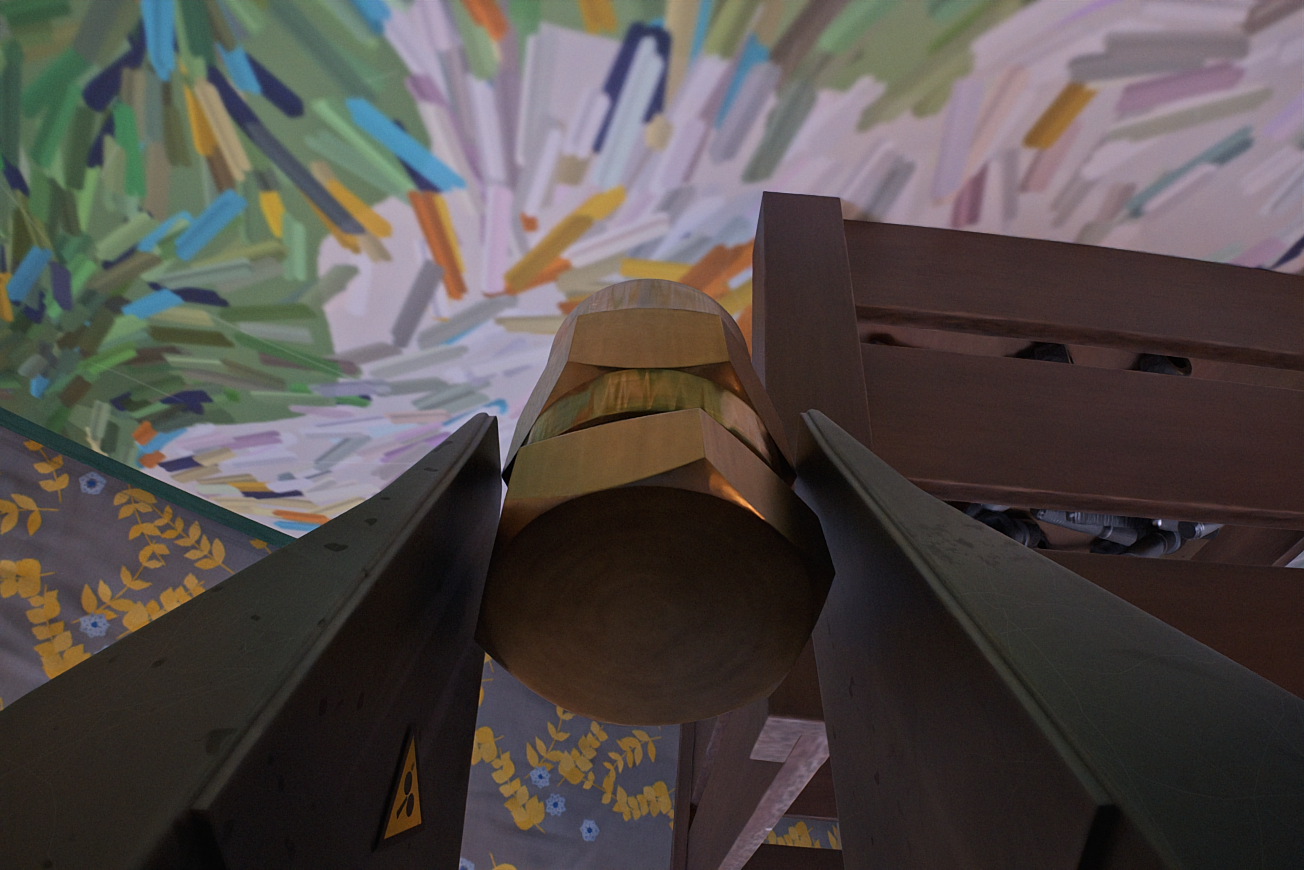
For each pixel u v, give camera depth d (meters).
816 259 0.257
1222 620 0.179
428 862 0.074
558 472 0.077
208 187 0.307
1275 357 0.251
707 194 0.288
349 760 0.057
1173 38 0.223
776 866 0.465
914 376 0.234
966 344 0.313
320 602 0.058
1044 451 0.215
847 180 0.278
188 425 0.438
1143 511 0.208
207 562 0.511
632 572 0.078
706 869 0.331
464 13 0.245
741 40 0.243
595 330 0.104
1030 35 0.230
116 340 0.387
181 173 0.303
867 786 0.076
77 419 0.448
